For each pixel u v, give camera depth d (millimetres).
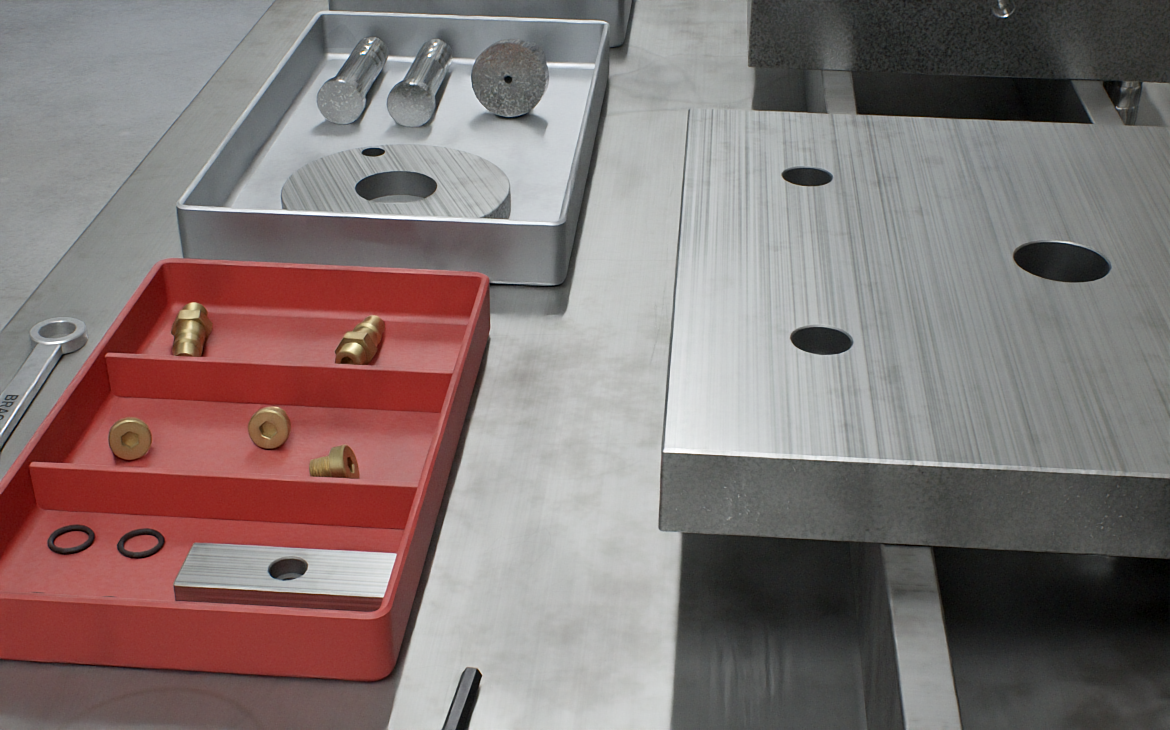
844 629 473
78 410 543
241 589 466
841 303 488
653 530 515
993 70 739
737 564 500
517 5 909
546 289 658
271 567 476
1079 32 728
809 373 451
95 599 441
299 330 617
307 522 507
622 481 538
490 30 872
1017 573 498
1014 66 738
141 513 511
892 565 419
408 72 818
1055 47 732
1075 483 412
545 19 868
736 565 499
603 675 454
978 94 862
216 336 613
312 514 506
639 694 447
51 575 484
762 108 839
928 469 413
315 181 711
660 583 491
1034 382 448
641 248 693
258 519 508
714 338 468
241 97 843
